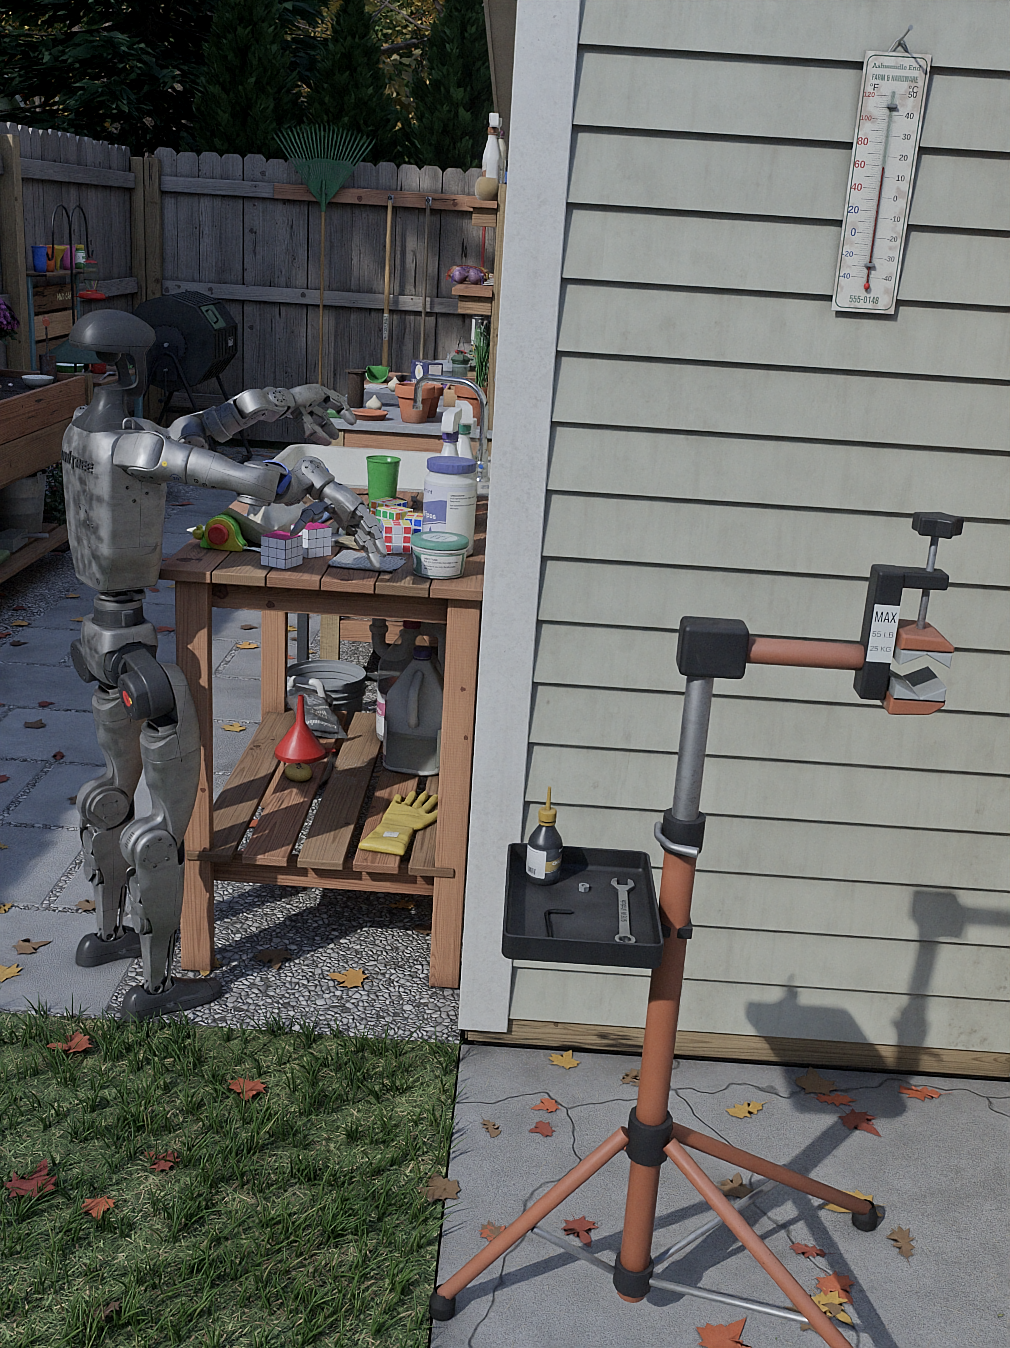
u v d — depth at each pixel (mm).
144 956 2609
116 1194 2155
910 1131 2429
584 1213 2174
